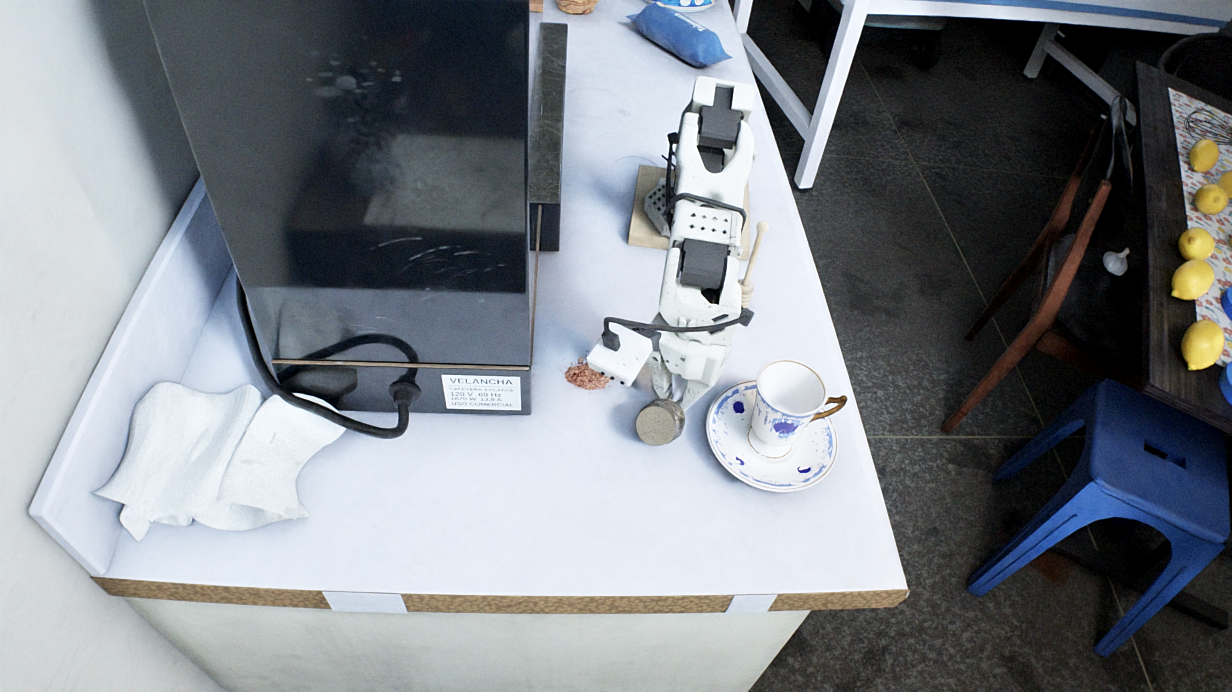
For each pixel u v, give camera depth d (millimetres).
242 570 540
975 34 3558
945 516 1671
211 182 449
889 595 590
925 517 1665
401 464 617
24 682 435
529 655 674
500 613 579
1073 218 1458
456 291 534
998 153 2779
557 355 713
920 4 1997
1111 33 3061
